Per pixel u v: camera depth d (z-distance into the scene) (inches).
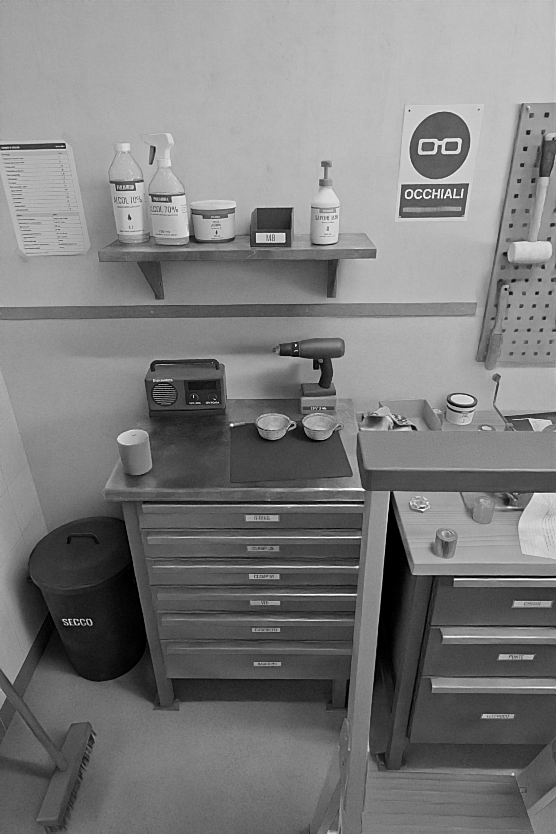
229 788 62.69
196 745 67.14
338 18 50.07
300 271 61.52
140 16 50.29
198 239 56.06
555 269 60.17
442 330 64.62
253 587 59.48
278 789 62.50
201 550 56.98
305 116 53.99
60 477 76.29
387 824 36.72
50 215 59.01
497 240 59.31
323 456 56.60
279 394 69.22
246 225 59.19
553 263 59.86
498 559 45.62
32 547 76.32
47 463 75.16
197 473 54.35
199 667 66.33
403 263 60.86
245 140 55.14
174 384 63.11
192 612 61.61
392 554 68.54
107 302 63.73
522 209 57.19
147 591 61.20
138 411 70.84
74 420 71.69
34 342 66.38
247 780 63.43
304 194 57.53
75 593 64.60
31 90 53.36
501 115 53.63
